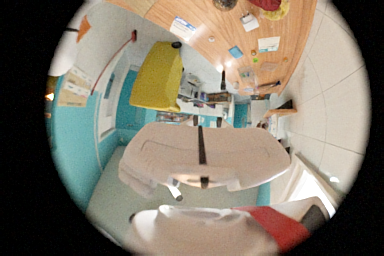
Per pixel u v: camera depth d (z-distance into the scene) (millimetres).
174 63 932
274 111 390
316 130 94
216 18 162
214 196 646
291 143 294
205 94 3685
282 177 238
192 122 127
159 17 127
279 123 663
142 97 695
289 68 279
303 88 188
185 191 689
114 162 520
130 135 1393
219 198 605
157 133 71
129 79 1254
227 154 58
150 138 62
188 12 134
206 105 4212
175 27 198
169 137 69
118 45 386
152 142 61
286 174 211
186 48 1076
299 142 202
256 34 191
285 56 225
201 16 156
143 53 999
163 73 824
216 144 67
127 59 992
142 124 1597
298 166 148
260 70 438
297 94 259
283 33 118
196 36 263
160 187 619
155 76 791
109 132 673
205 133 81
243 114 4100
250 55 334
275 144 56
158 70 808
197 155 56
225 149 61
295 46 133
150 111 1976
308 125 151
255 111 1654
